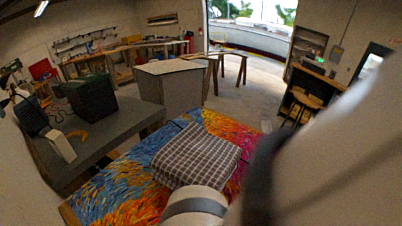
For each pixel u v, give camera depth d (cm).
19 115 66.3
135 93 272.5
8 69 160.0
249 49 525.2
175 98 96.6
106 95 62.2
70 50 392.7
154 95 99.1
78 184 62.6
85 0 265.2
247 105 198.4
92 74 61.1
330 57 113.3
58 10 248.8
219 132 41.5
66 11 267.0
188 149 29.8
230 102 207.4
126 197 34.6
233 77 279.7
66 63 382.5
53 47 346.1
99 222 32.4
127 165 39.9
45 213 26.2
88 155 55.3
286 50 359.2
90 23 351.8
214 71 182.6
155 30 445.6
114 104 68.0
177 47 453.2
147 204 32.7
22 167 31.2
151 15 386.7
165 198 32.7
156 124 73.4
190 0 254.5
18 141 46.1
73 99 63.3
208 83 191.3
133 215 31.9
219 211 11.1
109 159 109.0
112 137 58.7
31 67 344.6
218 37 602.5
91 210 34.4
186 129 32.3
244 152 35.9
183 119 47.5
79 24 333.2
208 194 15.3
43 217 23.7
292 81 141.0
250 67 343.0
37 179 38.8
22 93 99.7
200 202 11.9
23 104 66.5
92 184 38.4
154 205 32.3
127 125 61.7
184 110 107.3
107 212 33.4
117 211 33.1
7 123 44.2
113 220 32.1
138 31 480.6
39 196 29.9
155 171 32.7
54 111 95.7
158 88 87.1
